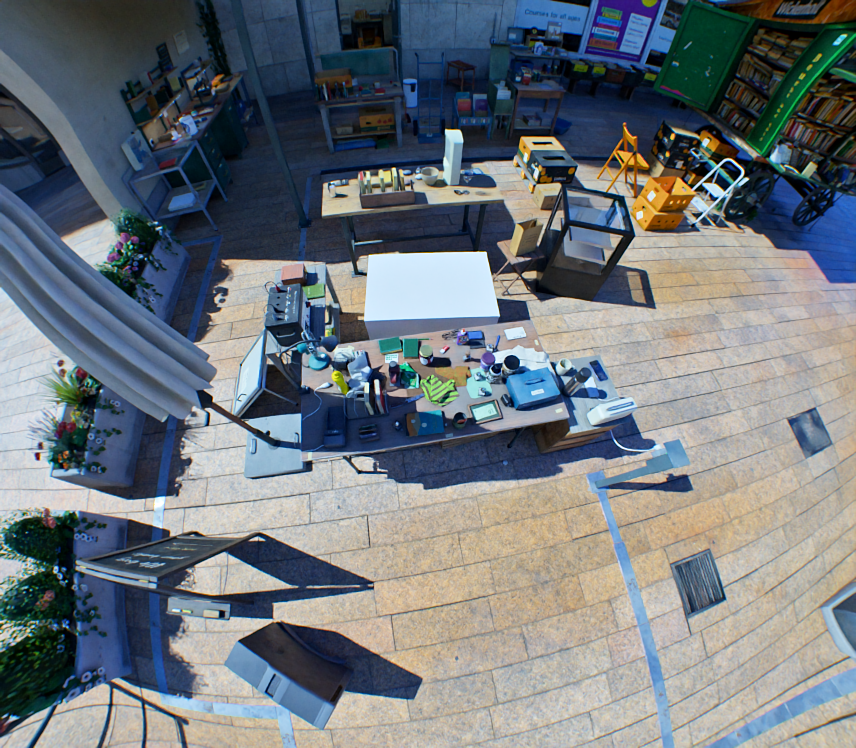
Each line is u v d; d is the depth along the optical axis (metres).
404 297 2.285
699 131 3.887
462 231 3.469
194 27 3.391
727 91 3.072
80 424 1.828
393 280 2.363
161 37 2.677
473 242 3.136
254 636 1.472
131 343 0.937
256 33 4.511
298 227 3.486
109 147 2.319
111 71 2.033
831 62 1.908
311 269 2.352
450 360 1.832
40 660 0.976
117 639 1.475
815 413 2.519
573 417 1.809
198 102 3.550
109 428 1.962
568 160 3.670
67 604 1.211
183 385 1.181
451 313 2.224
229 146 4.102
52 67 1.538
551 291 3.041
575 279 2.845
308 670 1.425
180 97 3.480
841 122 2.413
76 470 1.669
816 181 2.904
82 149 1.958
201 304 2.935
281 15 4.350
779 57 2.238
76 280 0.731
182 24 3.048
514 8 4.871
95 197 2.421
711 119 3.338
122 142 2.504
